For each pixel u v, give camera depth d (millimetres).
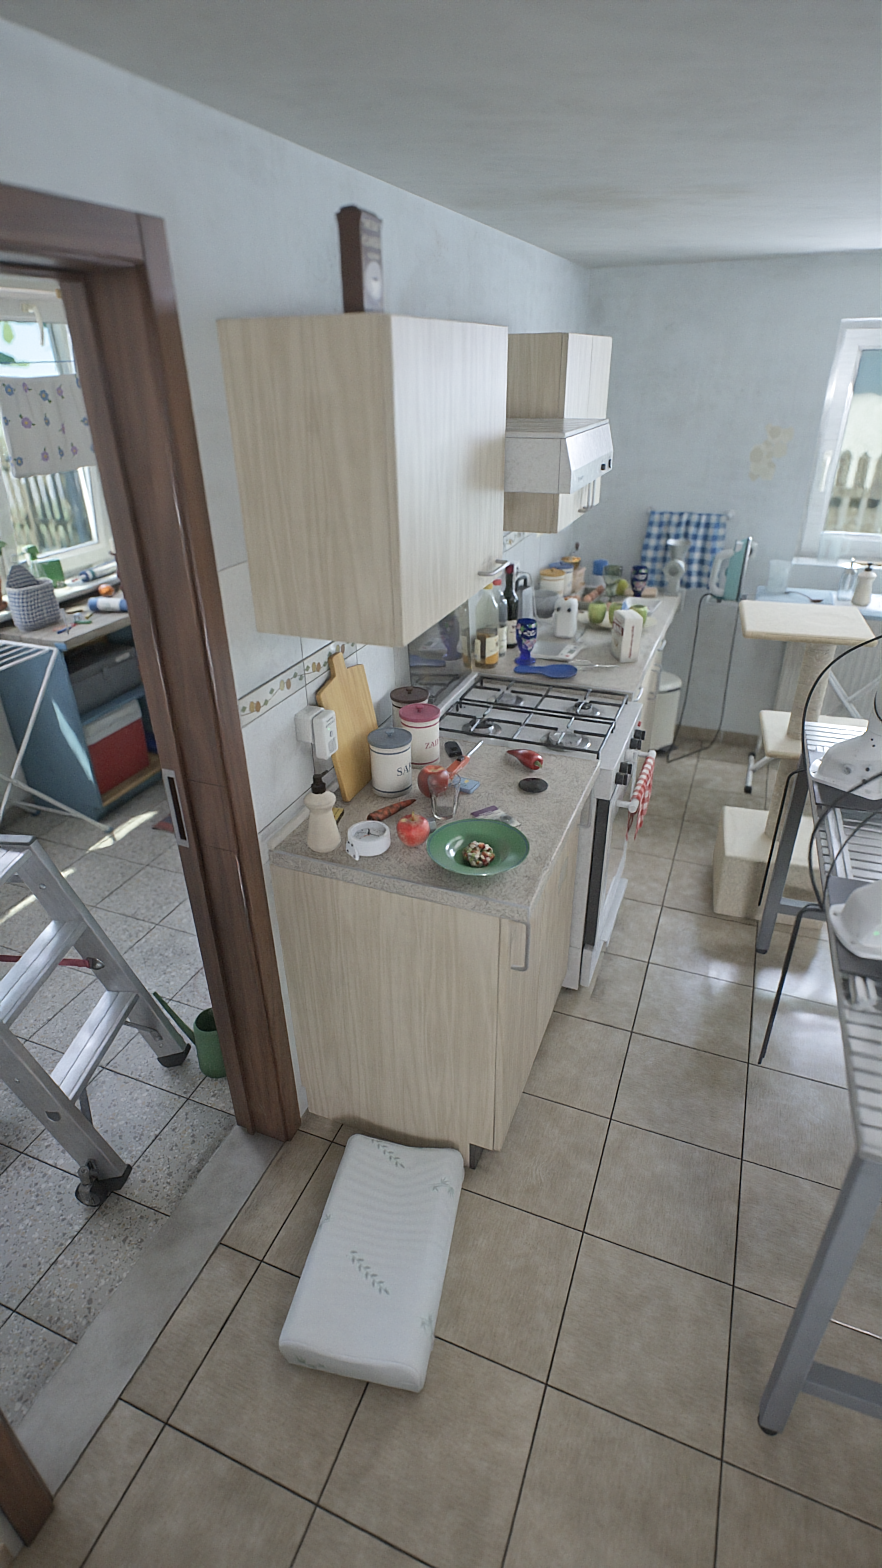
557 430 1802
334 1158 2004
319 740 1733
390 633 1428
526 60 1029
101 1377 1572
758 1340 1617
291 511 1389
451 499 1527
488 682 2665
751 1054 2281
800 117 1296
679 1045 2315
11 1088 1771
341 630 1464
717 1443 1465
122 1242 1820
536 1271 1747
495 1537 1352
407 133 1346
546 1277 1735
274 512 1403
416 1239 1719
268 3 854
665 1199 1891
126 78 1045
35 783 3540
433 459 1415
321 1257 1689
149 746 3902
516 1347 1613
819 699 2541
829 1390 1352
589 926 2367
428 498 1424
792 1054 2278
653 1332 1633
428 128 1319
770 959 2639
